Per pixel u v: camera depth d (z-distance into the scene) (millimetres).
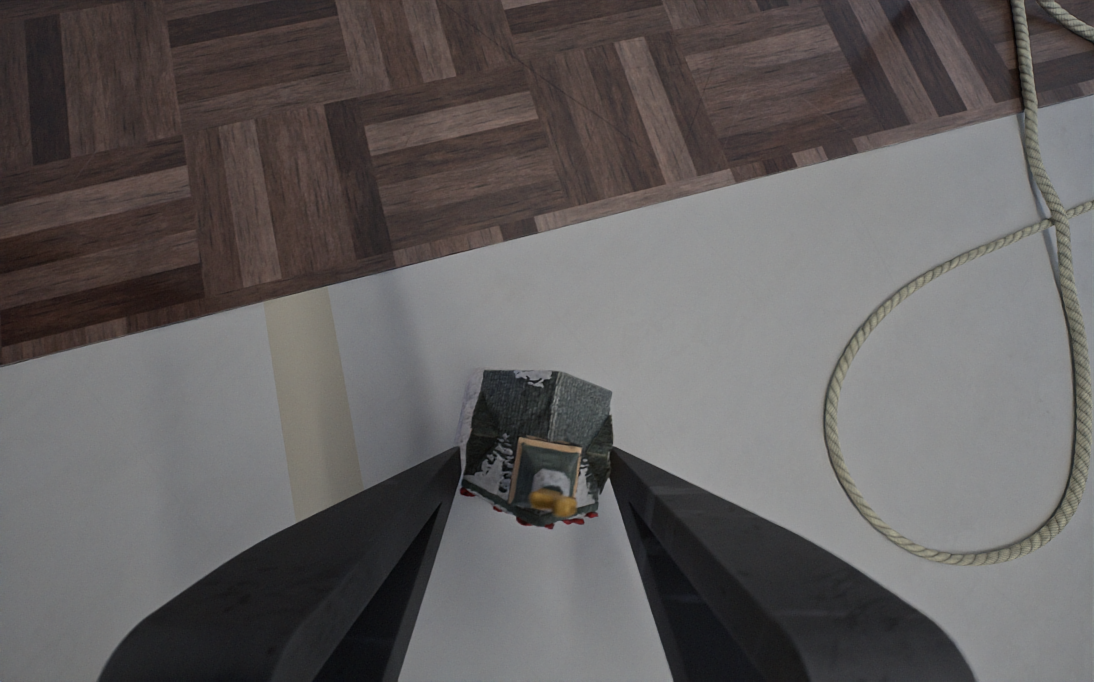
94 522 155
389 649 77
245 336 170
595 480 117
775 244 186
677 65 200
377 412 166
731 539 68
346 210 179
